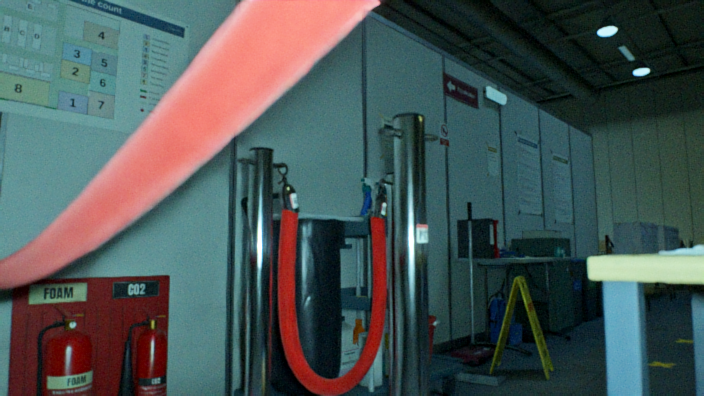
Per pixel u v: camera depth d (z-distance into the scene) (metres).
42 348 1.702
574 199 6.168
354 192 3.085
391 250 1.258
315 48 0.186
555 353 3.540
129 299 1.955
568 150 6.151
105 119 1.980
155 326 1.871
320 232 1.987
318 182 2.860
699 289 0.837
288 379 1.934
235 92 0.201
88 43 1.951
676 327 4.581
